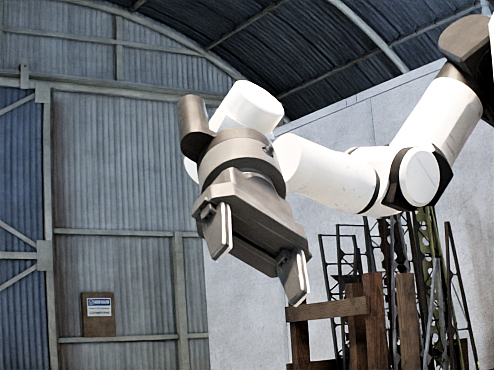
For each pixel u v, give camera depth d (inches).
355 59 382.40
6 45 365.49
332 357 204.37
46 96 363.36
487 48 44.45
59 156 370.88
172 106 408.70
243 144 33.05
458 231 170.92
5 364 332.99
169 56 413.32
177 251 391.14
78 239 368.94
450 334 141.88
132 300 377.66
